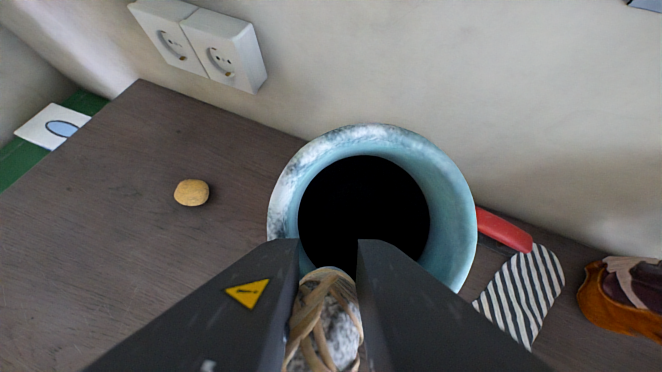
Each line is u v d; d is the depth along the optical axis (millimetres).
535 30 181
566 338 328
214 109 484
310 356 70
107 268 343
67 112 618
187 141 446
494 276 359
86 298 325
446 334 51
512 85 222
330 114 366
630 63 176
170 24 275
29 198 384
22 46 617
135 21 360
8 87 620
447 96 259
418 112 294
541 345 323
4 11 505
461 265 130
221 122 470
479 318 56
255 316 54
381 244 94
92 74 614
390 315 56
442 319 55
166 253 355
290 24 259
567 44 180
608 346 326
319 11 234
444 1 187
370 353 65
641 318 275
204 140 449
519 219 408
